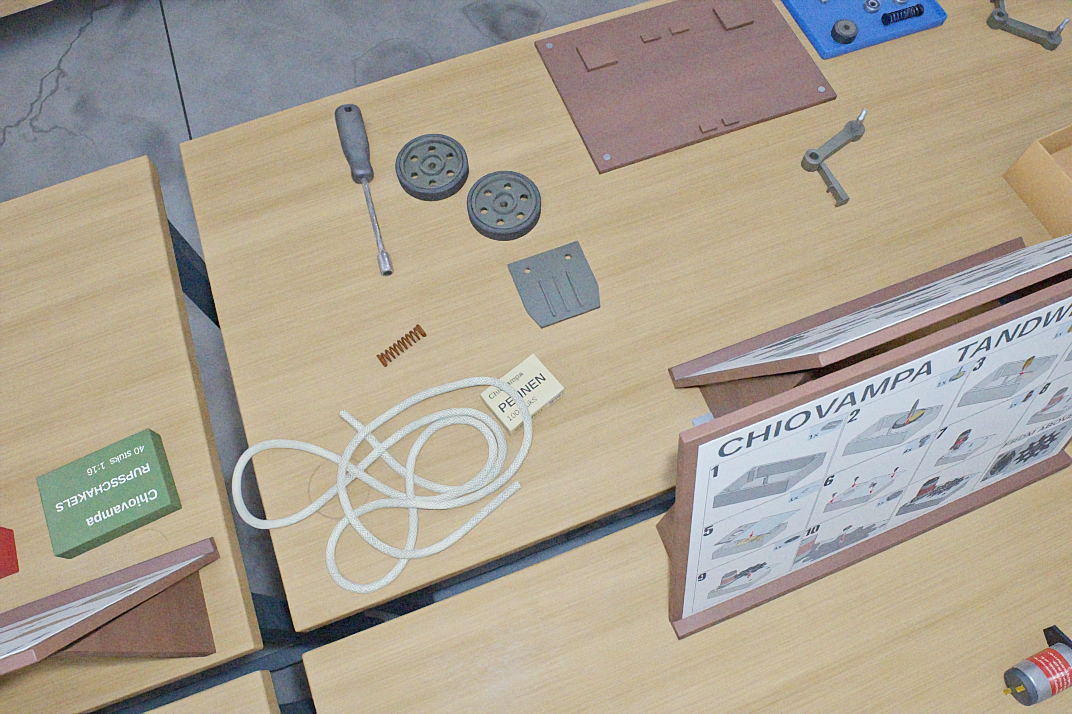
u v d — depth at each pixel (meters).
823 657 0.675
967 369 0.498
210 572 0.707
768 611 0.690
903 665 0.671
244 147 0.892
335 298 0.815
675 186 0.866
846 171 0.873
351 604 0.695
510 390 0.739
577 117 0.894
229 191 0.868
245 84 1.943
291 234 0.845
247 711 0.660
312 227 0.849
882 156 0.881
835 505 0.598
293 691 1.396
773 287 0.816
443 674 0.672
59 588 0.701
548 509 0.728
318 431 0.759
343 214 0.855
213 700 0.664
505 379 0.755
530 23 2.012
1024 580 0.697
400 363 0.786
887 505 0.646
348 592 0.700
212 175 0.877
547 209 0.855
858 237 0.839
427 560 0.710
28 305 0.815
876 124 0.899
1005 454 0.665
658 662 0.675
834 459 0.528
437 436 0.756
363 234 0.845
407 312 0.808
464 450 0.750
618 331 0.798
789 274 0.822
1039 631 0.680
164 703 1.233
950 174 0.871
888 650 0.676
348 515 0.709
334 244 0.840
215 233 0.847
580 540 1.333
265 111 1.908
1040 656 0.648
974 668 0.669
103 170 0.882
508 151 0.886
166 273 0.828
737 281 0.819
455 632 0.686
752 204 0.856
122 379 0.781
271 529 0.722
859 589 0.697
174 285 0.829
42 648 0.399
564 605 0.694
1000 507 0.724
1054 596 0.691
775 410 0.443
